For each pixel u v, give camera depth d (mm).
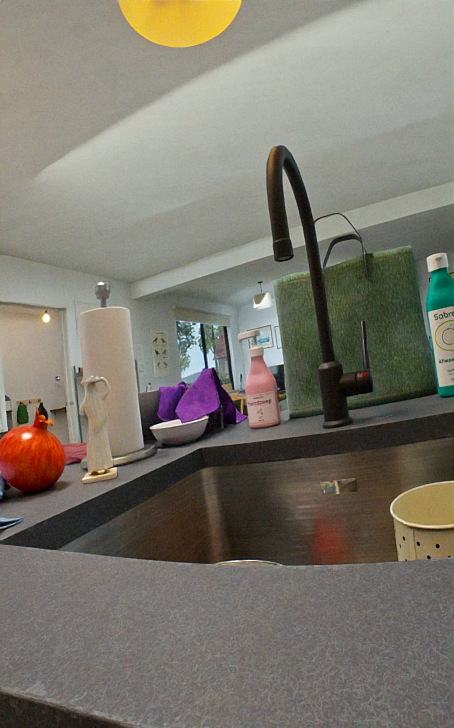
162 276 5927
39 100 2058
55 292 4632
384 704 104
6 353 6019
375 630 137
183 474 605
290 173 602
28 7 1533
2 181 2702
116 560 242
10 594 209
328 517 583
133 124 2501
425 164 3917
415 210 4615
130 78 2093
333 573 186
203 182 3520
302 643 138
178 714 113
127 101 2272
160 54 1978
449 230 6603
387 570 177
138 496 495
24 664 147
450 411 531
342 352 794
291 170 595
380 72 2439
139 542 481
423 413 567
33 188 2911
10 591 212
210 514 645
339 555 572
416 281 760
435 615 137
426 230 6376
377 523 555
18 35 1643
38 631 169
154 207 3792
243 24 1899
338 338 797
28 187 2877
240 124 2775
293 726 103
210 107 2518
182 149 2933
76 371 4785
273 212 471
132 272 5648
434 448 535
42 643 159
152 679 130
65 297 4786
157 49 1939
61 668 142
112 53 1887
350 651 129
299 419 802
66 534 375
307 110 2749
